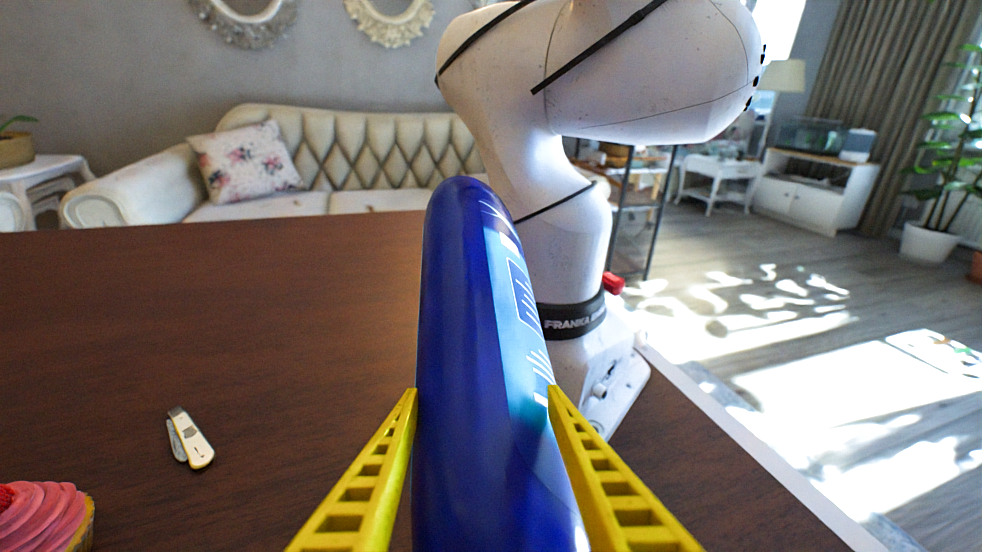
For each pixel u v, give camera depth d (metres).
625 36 0.225
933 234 2.628
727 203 3.976
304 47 2.158
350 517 0.085
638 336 0.490
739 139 4.088
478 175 2.252
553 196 0.297
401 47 2.321
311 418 0.349
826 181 3.284
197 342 0.435
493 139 0.302
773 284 2.287
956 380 1.569
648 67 0.228
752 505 0.300
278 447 0.321
